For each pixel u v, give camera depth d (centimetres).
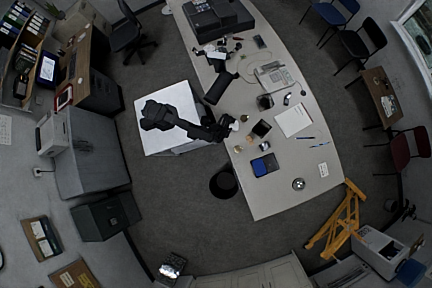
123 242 176.8
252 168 96.7
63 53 153.5
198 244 183.4
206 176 191.0
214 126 75.9
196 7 98.6
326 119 180.5
